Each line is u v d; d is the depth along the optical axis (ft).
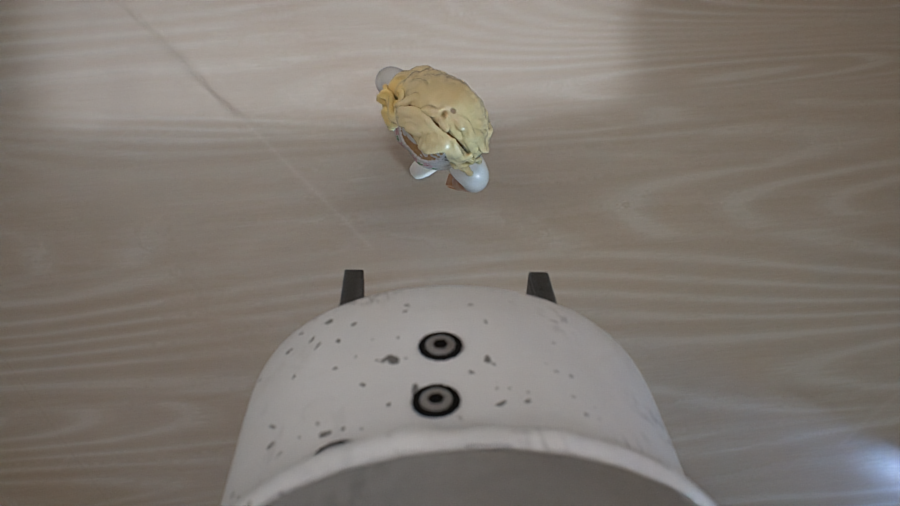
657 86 1.119
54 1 1.045
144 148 1.077
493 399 0.337
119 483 1.128
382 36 1.083
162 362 1.112
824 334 1.181
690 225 1.146
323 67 1.082
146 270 1.096
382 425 0.324
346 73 1.085
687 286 1.156
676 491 0.269
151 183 1.083
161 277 1.098
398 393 0.342
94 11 1.051
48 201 1.075
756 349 1.175
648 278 1.150
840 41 1.131
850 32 1.130
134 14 1.055
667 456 0.358
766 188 1.148
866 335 1.186
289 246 1.107
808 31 1.125
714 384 1.177
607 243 1.140
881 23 1.132
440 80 0.676
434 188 1.112
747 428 1.189
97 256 1.089
